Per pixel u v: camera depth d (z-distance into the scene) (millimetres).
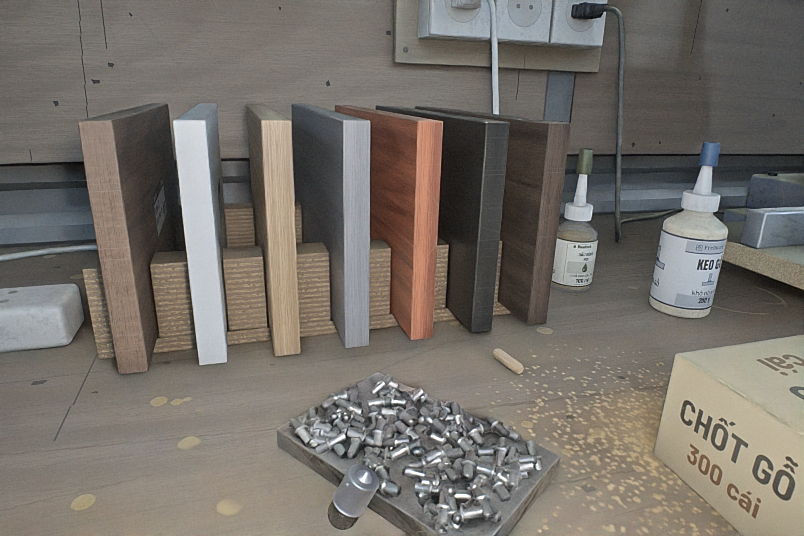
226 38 637
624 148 864
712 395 250
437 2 644
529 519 247
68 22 582
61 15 577
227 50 641
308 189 508
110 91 616
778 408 224
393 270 426
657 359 401
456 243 425
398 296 417
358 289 369
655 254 668
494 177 373
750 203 772
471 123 382
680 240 459
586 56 777
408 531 235
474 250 393
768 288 558
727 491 244
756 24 868
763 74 906
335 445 269
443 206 446
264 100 673
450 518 228
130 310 325
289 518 243
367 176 345
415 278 380
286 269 348
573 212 515
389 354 399
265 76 664
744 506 235
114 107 623
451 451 266
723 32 853
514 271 439
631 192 1016
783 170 1129
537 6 683
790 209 491
